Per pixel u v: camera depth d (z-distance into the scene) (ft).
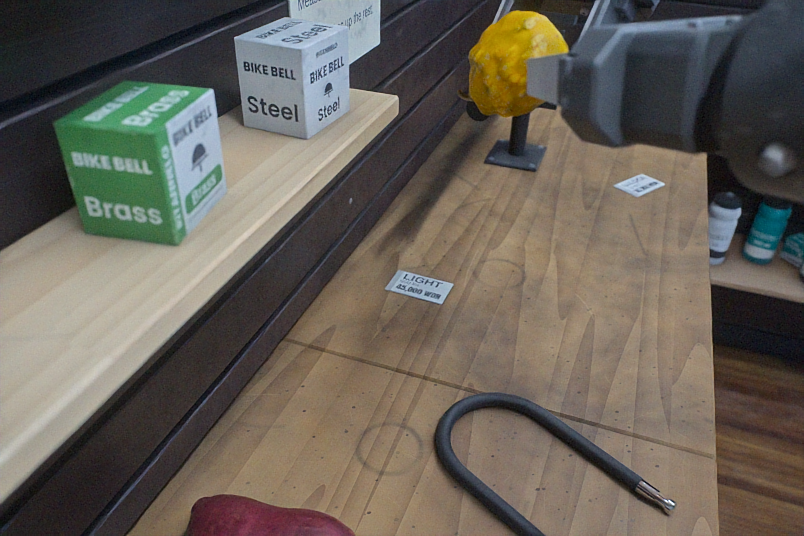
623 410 2.168
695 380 2.294
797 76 0.757
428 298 2.636
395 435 2.056
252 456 1.975
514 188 3.454
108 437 1.547
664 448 2.041
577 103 1.017
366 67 2.530
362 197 2.793
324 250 2.528
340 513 1.822
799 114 0.760
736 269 5.588
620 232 3.110
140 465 1.693
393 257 2.885
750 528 5.031
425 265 2.840
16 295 1.034
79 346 0.940
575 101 1.020
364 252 2.913
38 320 0.985
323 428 2.072
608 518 1.830
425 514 1.826
